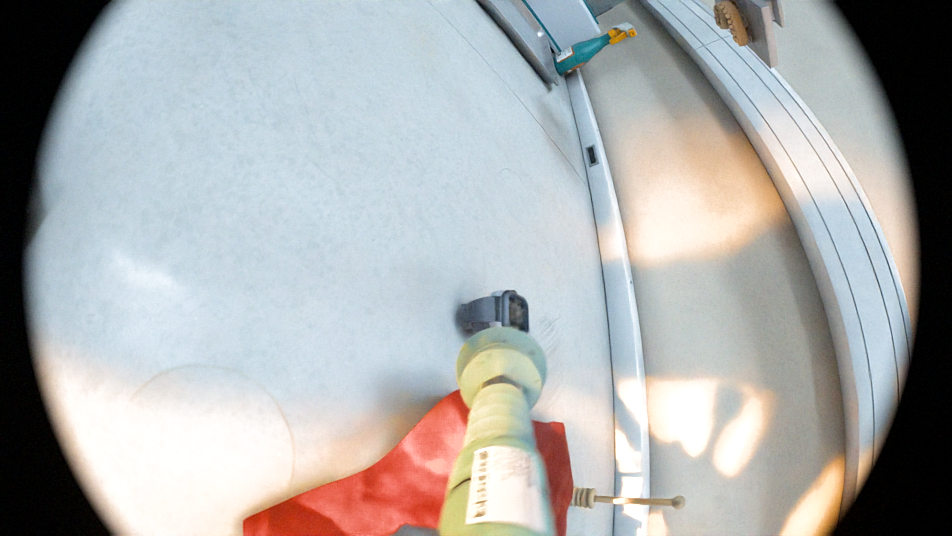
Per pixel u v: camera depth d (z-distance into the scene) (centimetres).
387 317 16.8
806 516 18.7
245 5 13.2
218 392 9.6
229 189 11.7
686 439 35.0
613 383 41.3
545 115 50.4
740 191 42.1
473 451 5.2
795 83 37.8
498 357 9.5
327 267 14.8
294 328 12.7
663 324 44.2
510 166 33.5
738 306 37.1
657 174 54.5
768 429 28.1
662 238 49.5
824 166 28.4
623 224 55.9
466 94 30.7
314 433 12.0
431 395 17.5
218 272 10.7
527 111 43.7
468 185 26.2
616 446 37.1
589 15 66.1
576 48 67.6
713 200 45.1
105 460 5.3
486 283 24.5
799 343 29.2
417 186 21.4
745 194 41.3
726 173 44.7
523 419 6.8
